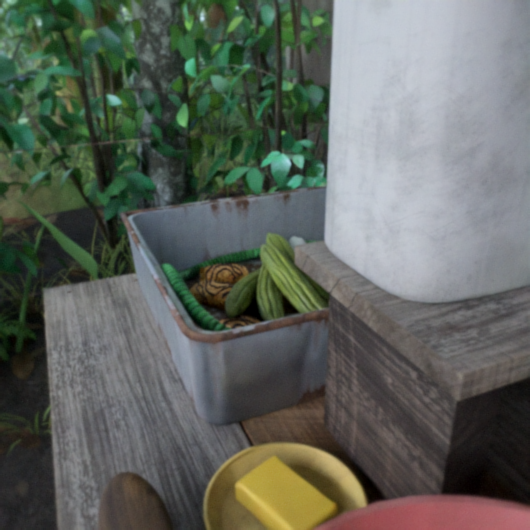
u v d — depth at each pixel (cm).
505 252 39.6
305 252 50.6
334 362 49.6
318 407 57.3
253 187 179.1
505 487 47.3
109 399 59.2
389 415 41.9
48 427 155.1
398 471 42.1
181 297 58.3
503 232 38.7
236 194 310.8
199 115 255.9
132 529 38.0
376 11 36.5
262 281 71.9
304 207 95.0
